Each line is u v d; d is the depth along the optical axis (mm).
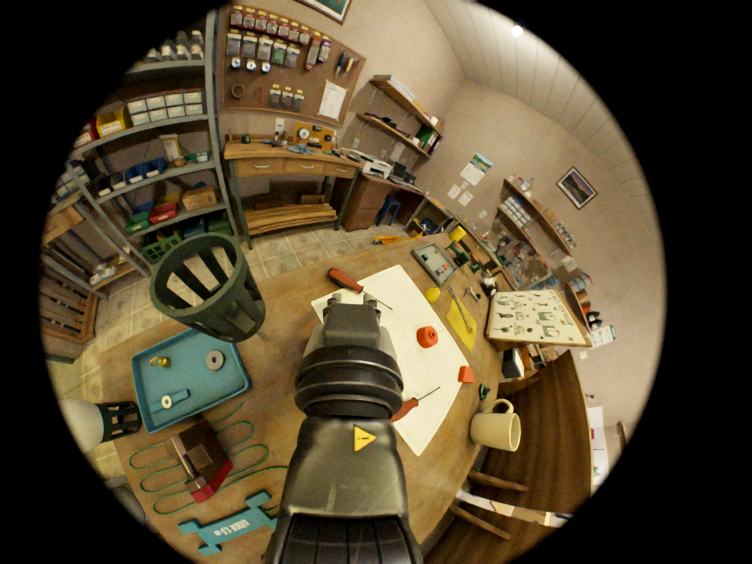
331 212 1504
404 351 244
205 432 80
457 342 309
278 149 662
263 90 413
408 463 138
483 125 855
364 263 328
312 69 388
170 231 742
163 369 93
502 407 303
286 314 209
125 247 420
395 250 406
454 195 1677
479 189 1363
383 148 1408
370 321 79
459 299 412
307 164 822
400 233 2325
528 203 906
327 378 56
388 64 462
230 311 85
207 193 640
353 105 797
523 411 205
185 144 405
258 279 1062
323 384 54
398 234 2274
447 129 1212
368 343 71
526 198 862
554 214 683
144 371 76
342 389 55
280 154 641
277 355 175
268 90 429
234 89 311
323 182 1501
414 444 158
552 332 210
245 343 166
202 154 452
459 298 415
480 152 1095
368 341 70
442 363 259
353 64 428
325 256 1442
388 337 98
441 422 189
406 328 274
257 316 81
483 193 1347
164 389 83
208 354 130
